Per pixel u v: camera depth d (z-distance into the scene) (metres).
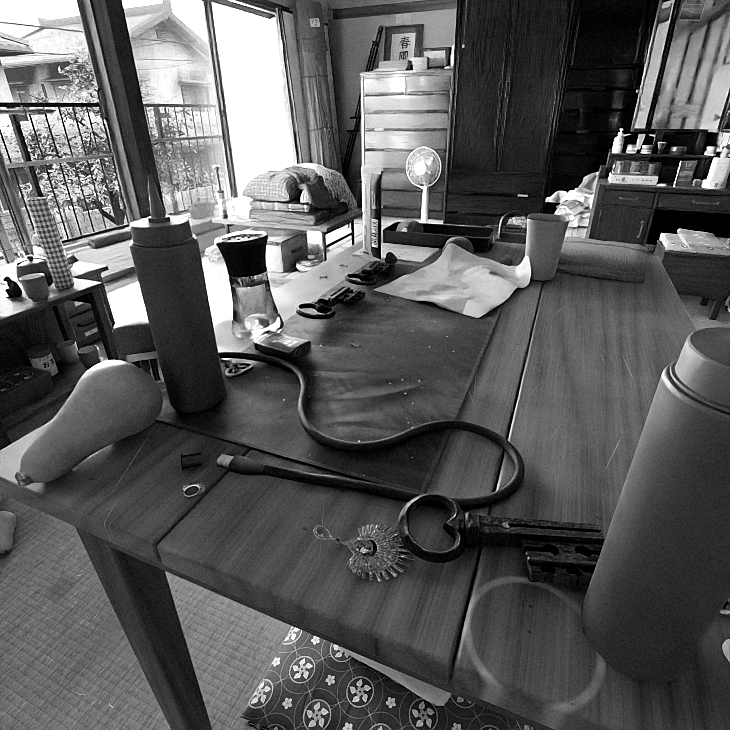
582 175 3.818
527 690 0.219
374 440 0.388
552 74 3.592
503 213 4.205
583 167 3.797
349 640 0.257
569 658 0.232
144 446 0.388
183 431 0.406
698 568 0.180
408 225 0.971
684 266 2.274
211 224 3.736
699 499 0.169
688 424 0.164
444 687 0.303
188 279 0.372
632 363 0.506
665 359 0.513
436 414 0.421
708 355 0.160
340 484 0.338
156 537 0.303
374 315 0.629
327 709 0.676
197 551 0.293
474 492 0.337
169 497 0.335
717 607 0.193
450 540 0.299
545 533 0.282
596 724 0.208
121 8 2.550
